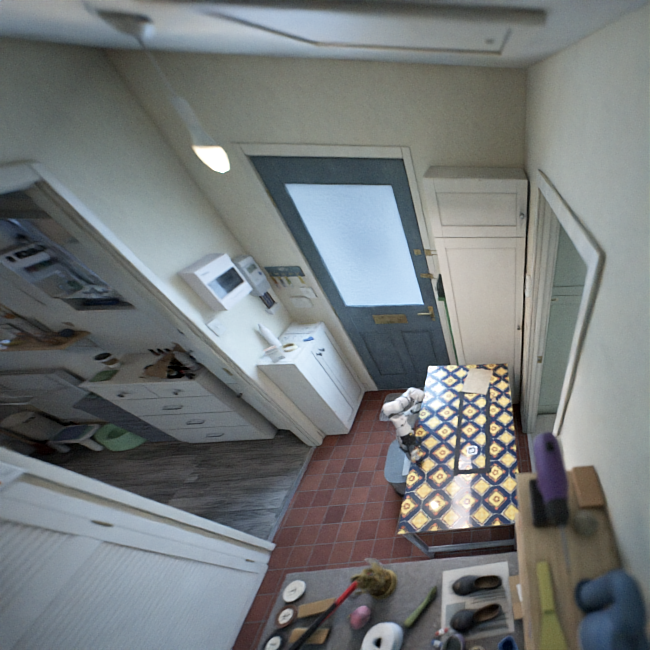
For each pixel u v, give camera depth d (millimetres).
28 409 2572
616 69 494
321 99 1453
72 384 2293
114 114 1307
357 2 426
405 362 2887
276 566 1981
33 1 515
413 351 2791
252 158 1601
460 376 2279
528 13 448
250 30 591
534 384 2238
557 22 518
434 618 1095
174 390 2073
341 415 2590
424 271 2185
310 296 2234
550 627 513
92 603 1134
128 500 1271
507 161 1714
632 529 531
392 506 2287
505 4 426
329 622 1078
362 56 1192
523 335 2347
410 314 2464
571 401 922
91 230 1212
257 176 1657
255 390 2015
